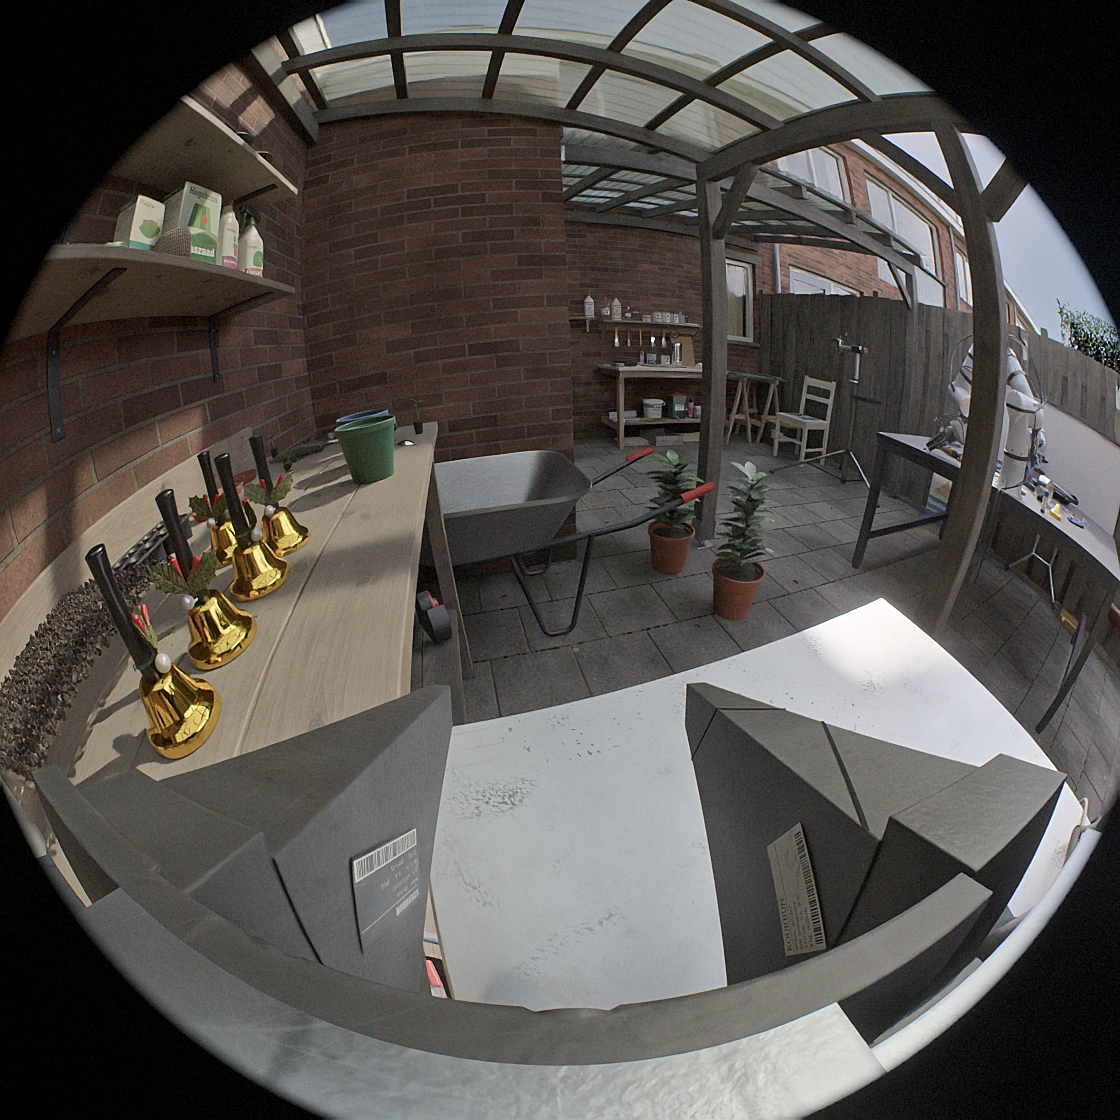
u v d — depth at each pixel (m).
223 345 0.705
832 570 1.901
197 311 0.519
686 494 1.407
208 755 0.168
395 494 0.537
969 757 0.114
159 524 0.452
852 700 0.166
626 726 0.172
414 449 0.764
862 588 1.745
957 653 1.230
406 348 1.447
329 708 0.215
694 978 0.074
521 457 1.755
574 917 0.099
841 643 0.203
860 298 2.584
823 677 0.183
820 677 0.183
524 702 1.308
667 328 3.922
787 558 2.028
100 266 0.116
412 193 1.106
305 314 1.245
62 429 0.213
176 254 0.270
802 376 3.704
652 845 0.122
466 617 1.717
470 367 1.555
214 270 0.373
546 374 1.645
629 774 0.150
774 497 2.799
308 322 1.267
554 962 0.085
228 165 0.295
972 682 0.152
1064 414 0.849
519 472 1.760
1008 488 0.883
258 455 0.358
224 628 0.246
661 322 3.743
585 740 0.166
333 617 0.296
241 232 0.624
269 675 0.236
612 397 4.206
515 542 1.384
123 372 0.347
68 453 0.240
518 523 1.318
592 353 3.926
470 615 1.729
